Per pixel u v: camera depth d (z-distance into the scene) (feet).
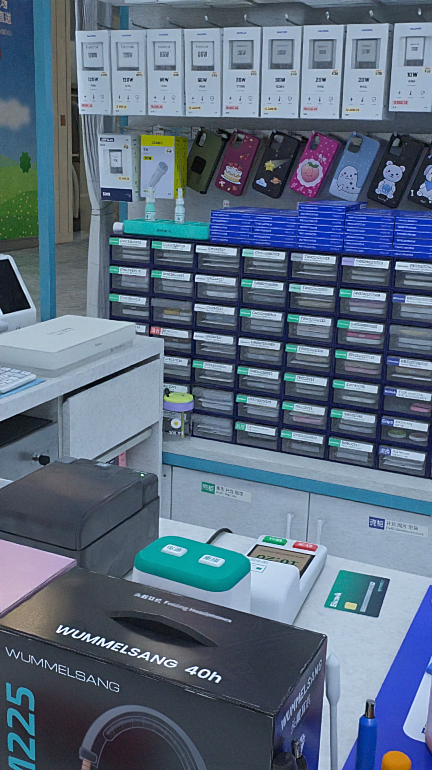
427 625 2.743
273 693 1.459
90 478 2.980
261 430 6.797
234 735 1.449
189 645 1.588
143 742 1.539
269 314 6.549
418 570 6.366
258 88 6.443
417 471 6.494
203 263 6.852
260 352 6.761
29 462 5.287
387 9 6.731
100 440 5.953
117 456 6.657
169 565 2.354
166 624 1.616
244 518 6.863
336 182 6.867
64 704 1.602
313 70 6.243
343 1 6.209
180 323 6.961
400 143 6.837
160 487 6.941
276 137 7.235
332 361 6.472
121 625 1.646
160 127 7.084
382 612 2.831
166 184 7.140
